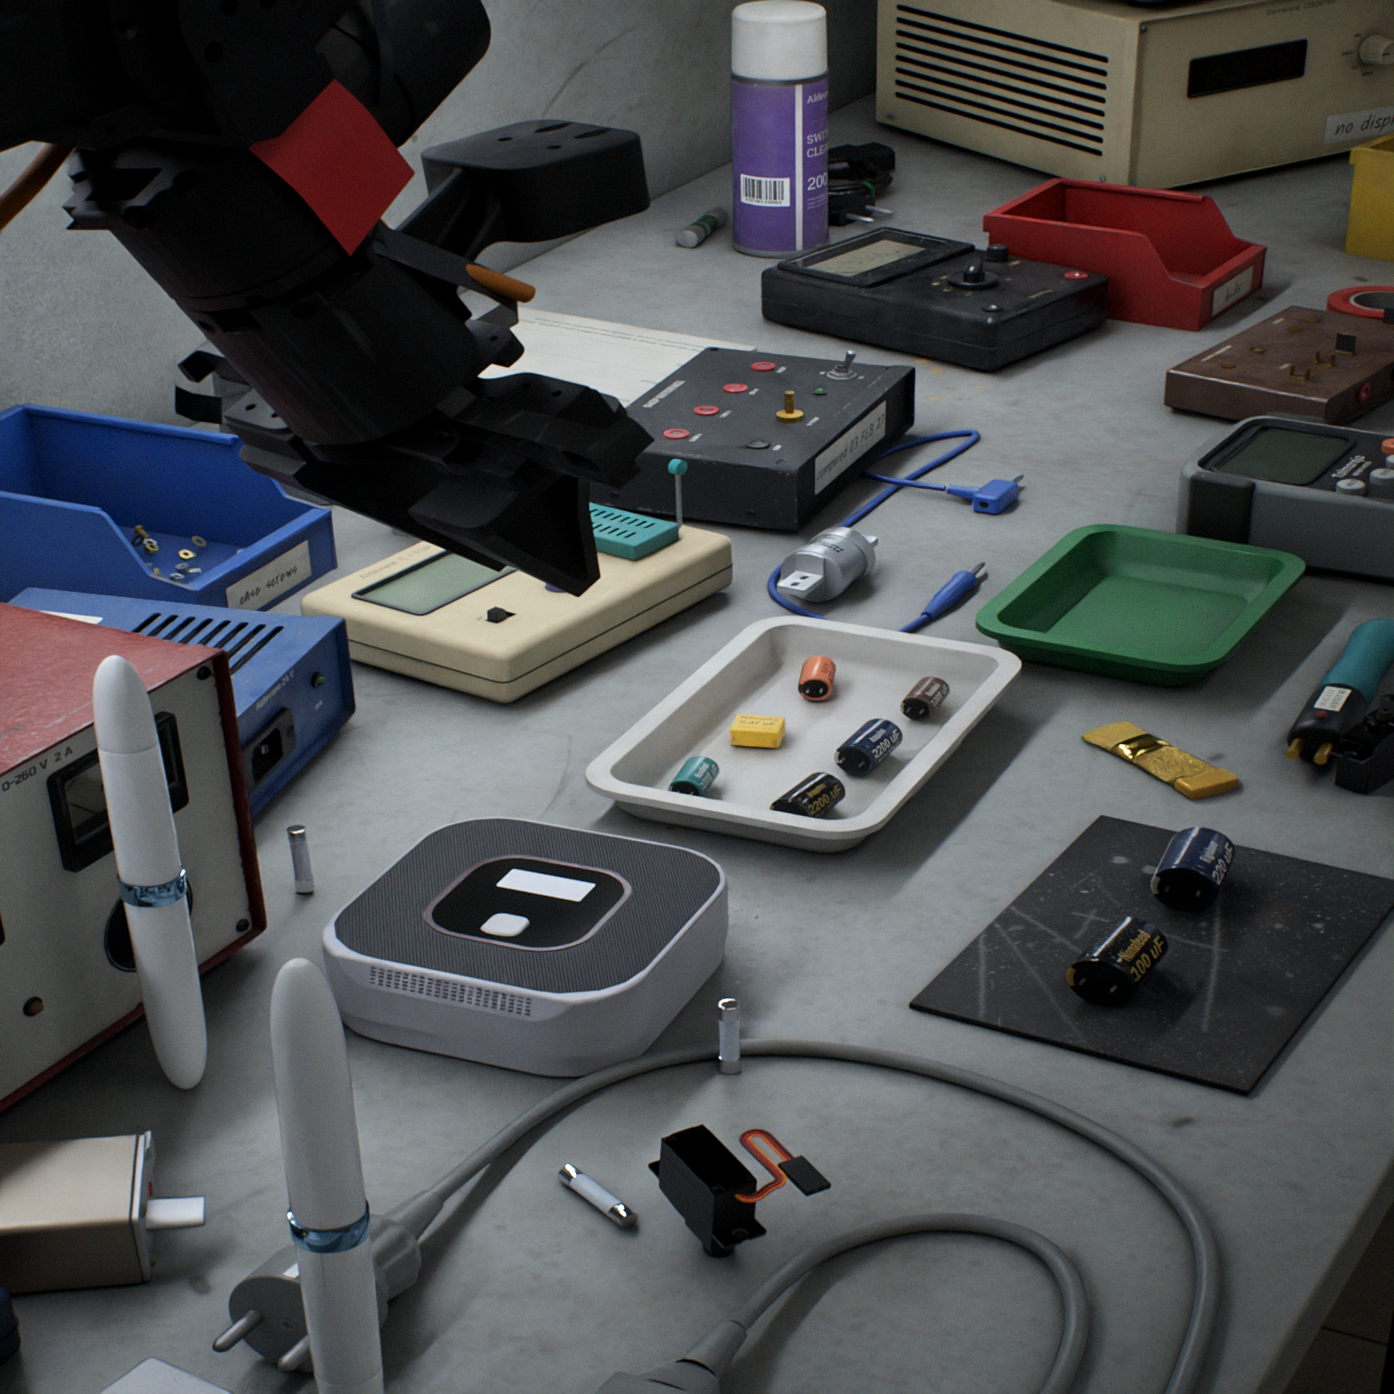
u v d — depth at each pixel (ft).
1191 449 4.419
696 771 3.356
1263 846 3.262
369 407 2.408
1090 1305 2.510
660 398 4.329
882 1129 2.761
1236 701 3.607
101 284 4.324
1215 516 3.957
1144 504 4.216
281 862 3.267
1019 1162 2.708
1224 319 4.995
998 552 4.060
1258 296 5.110
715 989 3.000
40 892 2.743
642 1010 2.839
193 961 2.748
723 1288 2.541
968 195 5.740
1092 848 3.247
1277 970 3.000
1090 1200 2.651
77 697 2.772
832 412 4.259
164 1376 2.199
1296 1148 2.721
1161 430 4.498
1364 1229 2.656
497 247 5.304
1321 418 4.134
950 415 4.577
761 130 5.223
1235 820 3.320
